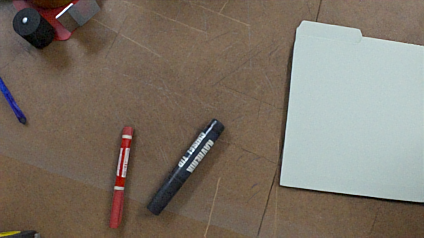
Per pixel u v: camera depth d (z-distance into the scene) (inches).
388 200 19.66
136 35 21.53
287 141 20.03
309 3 21.61
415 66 20.54
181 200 19.96
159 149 20.43
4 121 20.91
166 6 21.78
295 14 21.51
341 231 19.47
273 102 20.70
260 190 19.94
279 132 20.42
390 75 20.51
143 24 21.63
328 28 21.19
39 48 21.57
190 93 20.90
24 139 20.71
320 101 20.36
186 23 21.58
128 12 21.78
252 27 21.44
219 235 19.61
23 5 21.94
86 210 19.99
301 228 19.56
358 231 19.45
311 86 20.50
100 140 20.59
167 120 20.68
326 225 19.55
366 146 19.90
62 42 21.59
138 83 21.06
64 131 20.72
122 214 19.91
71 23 20.88
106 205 20.01
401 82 20.42
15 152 20.60
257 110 20.65
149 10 21.77
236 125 20.54
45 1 20.77
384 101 20.28
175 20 21.62
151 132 20.59
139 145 20.49
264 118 20.57
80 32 21.66
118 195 19.53
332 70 20.63
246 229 19.63
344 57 20.74
